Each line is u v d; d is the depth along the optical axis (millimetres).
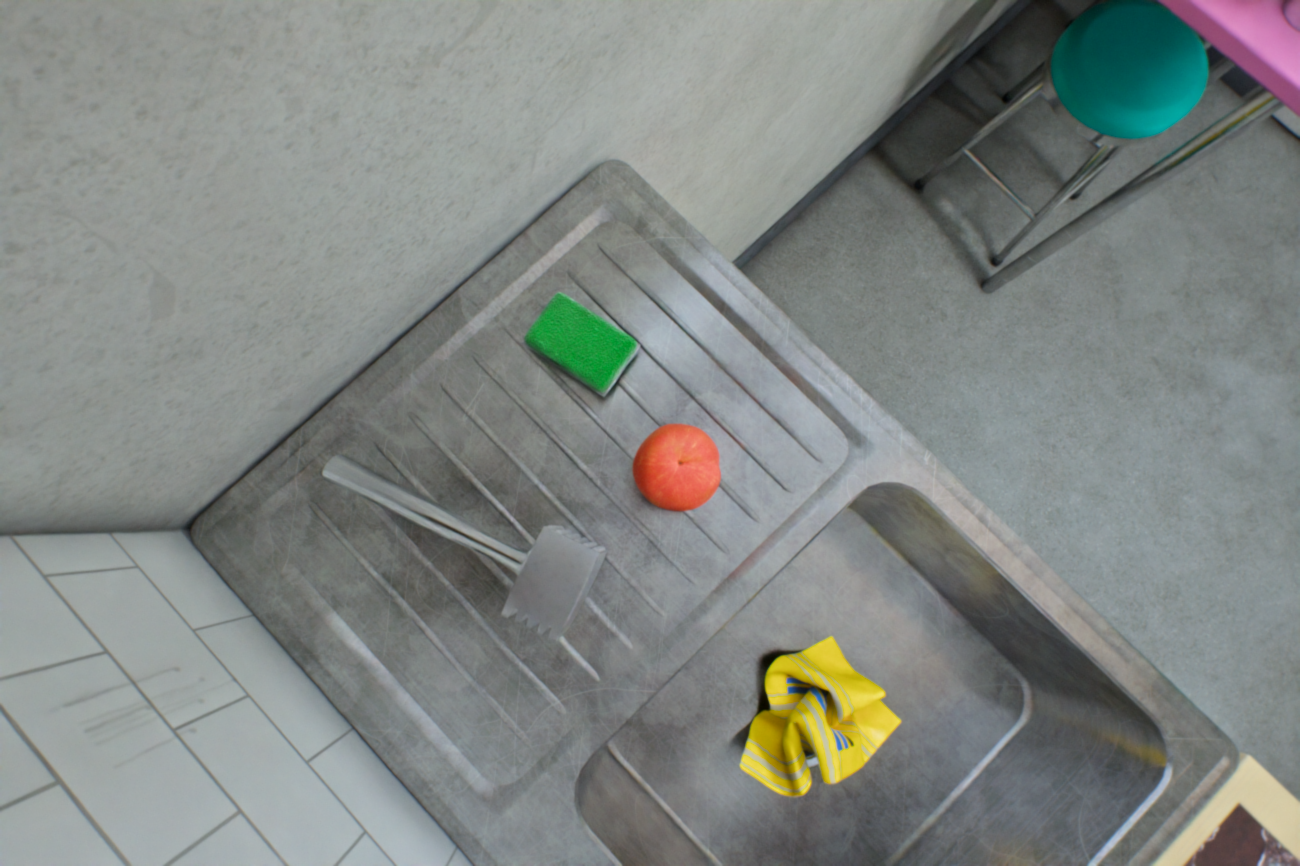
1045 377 1481
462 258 556
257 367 464
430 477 557
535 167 529
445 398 566
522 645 538
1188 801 514
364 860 424
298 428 576
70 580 409
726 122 760
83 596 408
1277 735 1377
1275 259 1516
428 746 522
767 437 560
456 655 537
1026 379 1480
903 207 1536
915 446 551
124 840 311
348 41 316
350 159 376
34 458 375
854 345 1492
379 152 388
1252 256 1517
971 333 1495
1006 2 1422
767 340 565
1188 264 1515
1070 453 1458
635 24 478
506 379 568
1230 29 784
